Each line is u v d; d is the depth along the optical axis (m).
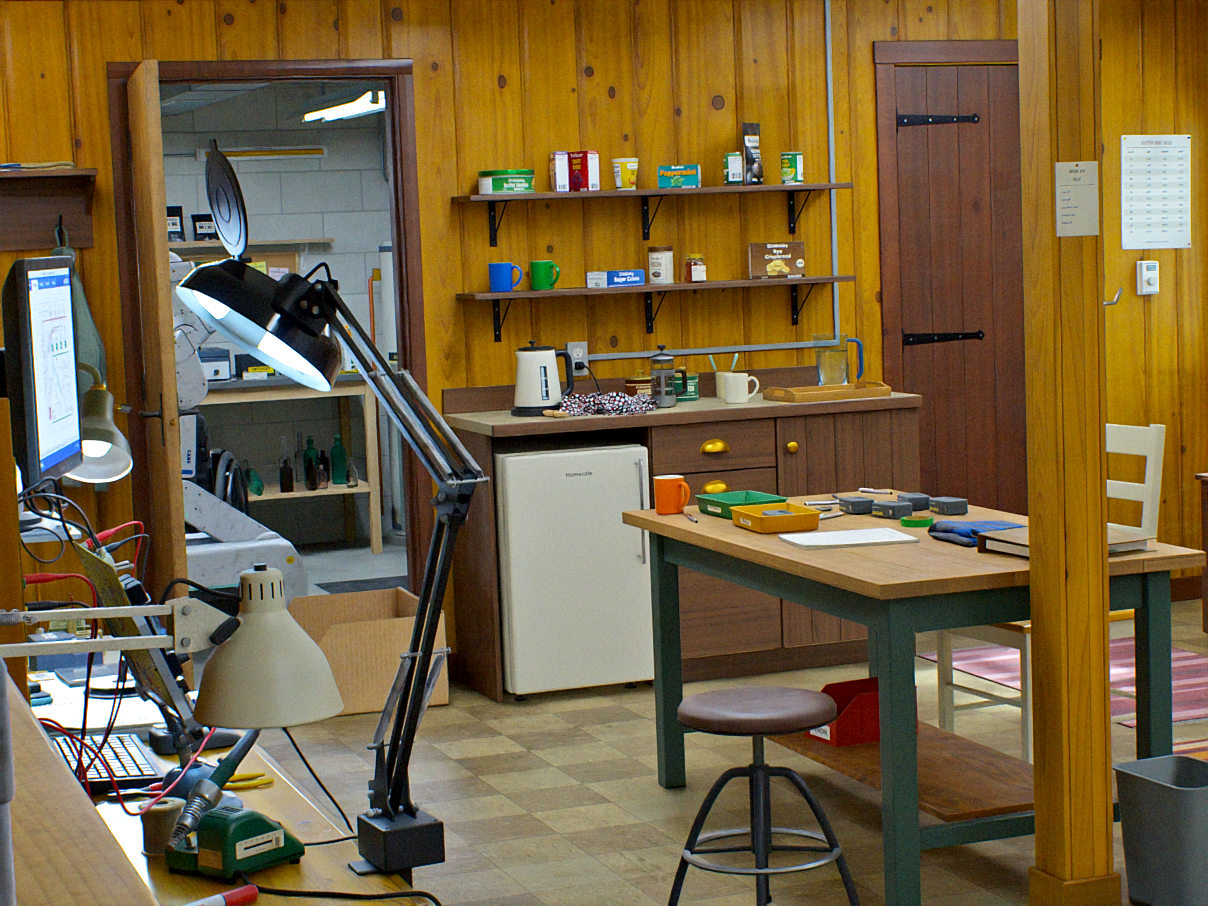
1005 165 8.394
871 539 5.415
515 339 7.791
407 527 7.835
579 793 6.170
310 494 10.843
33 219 7.190
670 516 6.054
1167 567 5.042
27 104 7.173
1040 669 4.877
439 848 2.701
